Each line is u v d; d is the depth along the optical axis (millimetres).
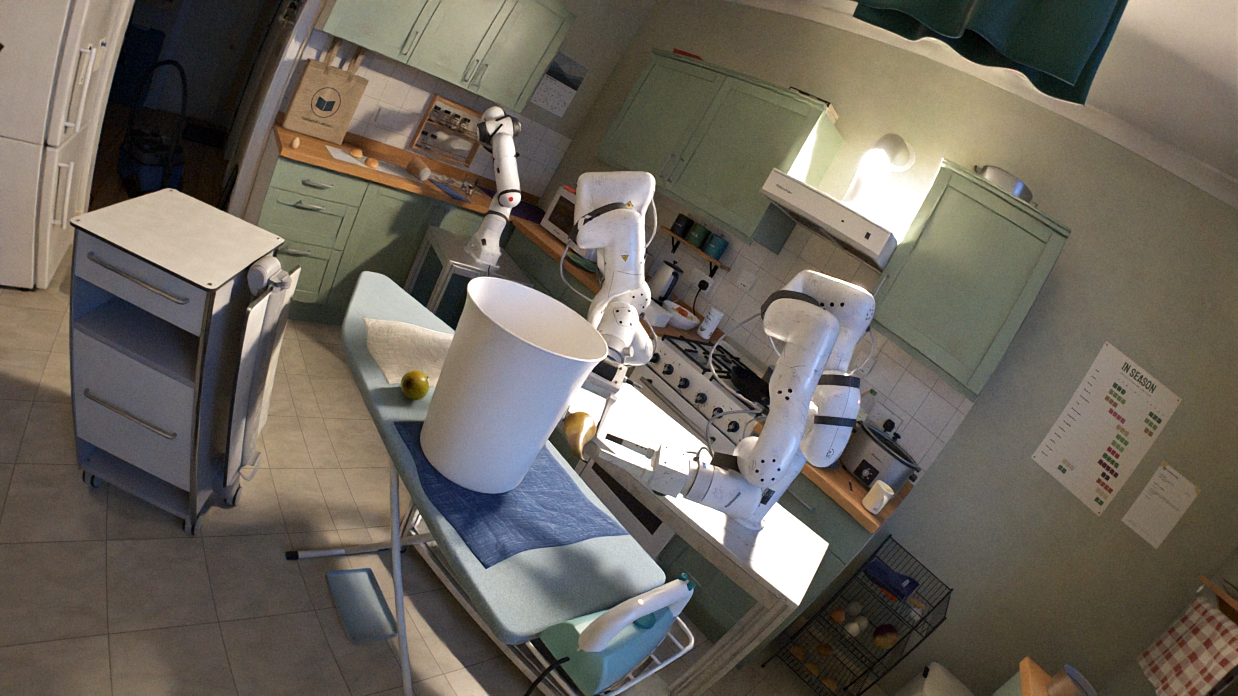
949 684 1460
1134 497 1360
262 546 1282
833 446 1012
